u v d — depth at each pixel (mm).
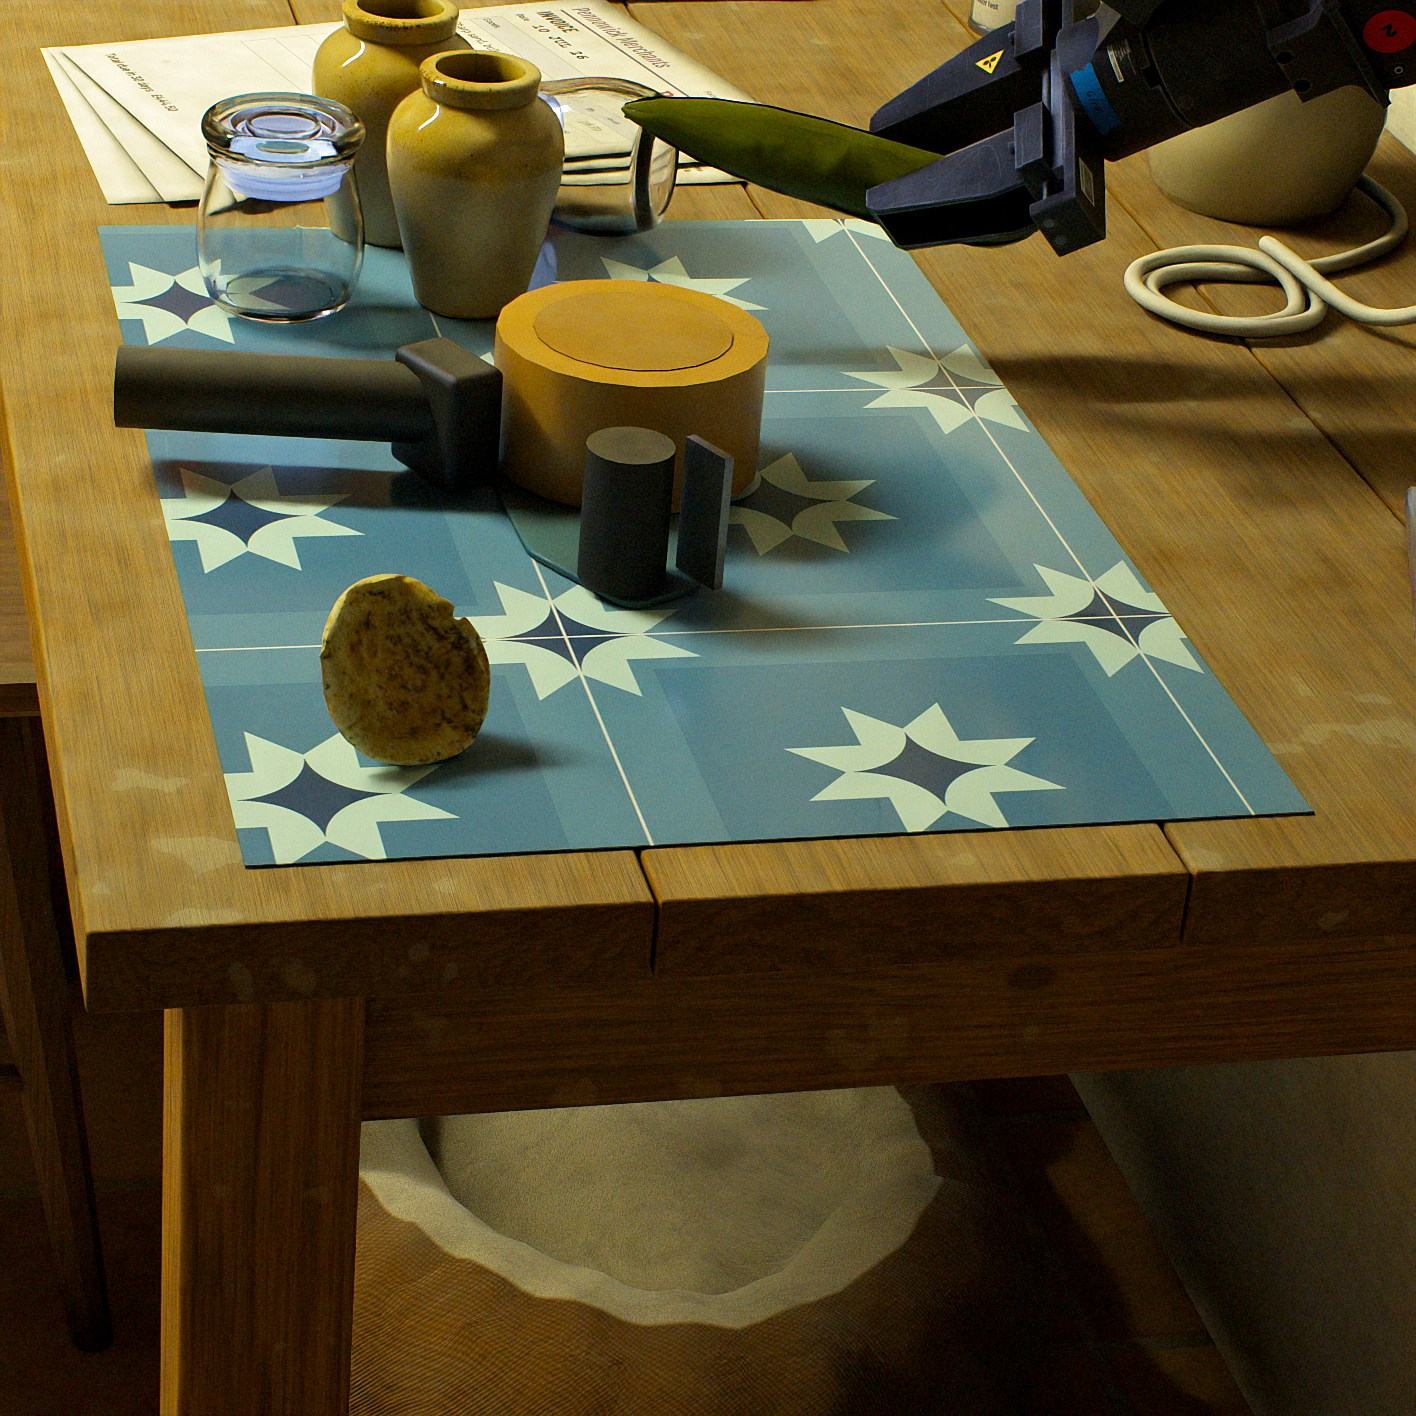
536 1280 1918
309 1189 1214
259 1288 1229
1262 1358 2106
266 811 1161
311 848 1144
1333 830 1208
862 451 1441
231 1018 1174
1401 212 1711
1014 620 1322
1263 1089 2088
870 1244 1968
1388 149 1813
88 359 1462
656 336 1380
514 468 1377
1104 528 1397
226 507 1351
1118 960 1263
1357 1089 1959
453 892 1130
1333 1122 1992
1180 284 1630
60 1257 2069
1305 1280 2039
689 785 1198
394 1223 1953
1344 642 1330
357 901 1121
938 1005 1255
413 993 1131
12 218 1587
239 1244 1218
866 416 1471
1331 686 1299
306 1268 1229
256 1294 1230
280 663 1248
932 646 1299
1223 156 1678
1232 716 1270
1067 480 1433
